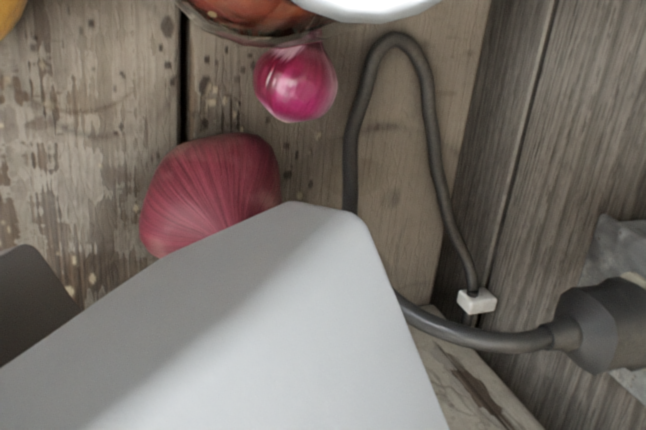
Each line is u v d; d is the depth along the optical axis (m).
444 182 0.359
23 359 0.069
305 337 0.075
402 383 0.097
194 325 0.067
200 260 0.085
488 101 0.389
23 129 0.270
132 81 0.278
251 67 0.295
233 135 0.277
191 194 0.258
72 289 0.311
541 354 0.358
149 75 0.279
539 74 0.349
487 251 0.401
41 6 0.252
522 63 0.356
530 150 0.354
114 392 0.058
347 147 0.296
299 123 0.317
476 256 0.412
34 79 0.263
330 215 0.092
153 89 0.283
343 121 0.325
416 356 0.103
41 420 0.057
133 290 0.080
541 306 0.355
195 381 0.060
